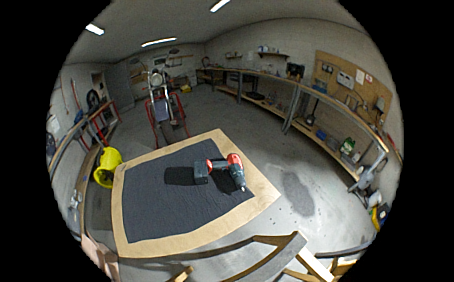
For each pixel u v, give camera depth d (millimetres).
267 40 1489
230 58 2831
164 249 176
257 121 1925
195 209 321
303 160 1172
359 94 469
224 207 332
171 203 327
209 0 547
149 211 279
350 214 357
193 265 355
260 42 1663
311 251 302
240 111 2248
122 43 903
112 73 1592
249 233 600
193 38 2728
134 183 361
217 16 1175
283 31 1052
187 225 268
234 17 1216
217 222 288
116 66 1565
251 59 2179
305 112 1595
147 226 228
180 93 3685
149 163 466
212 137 646
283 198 818
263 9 709
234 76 2327
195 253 450
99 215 338
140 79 3208
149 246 165
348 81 551
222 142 611
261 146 1395
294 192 848
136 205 281
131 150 1262
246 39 1915
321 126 1363
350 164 698
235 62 2734
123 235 149
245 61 2385
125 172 395
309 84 1287
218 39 2808
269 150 1335
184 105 2575
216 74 4004
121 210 235
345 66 491
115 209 223
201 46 3747
